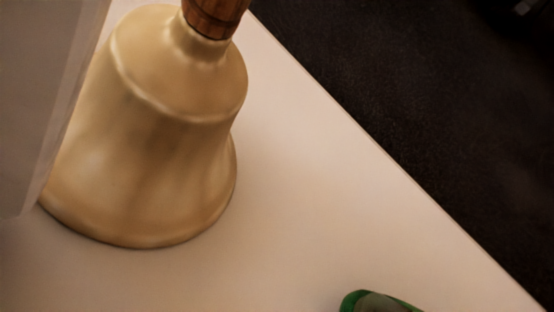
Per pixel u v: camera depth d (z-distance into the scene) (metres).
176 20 0.149
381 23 1.791
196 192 0.185
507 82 2.018
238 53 0.174
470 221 1.488
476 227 1.488
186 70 0.153
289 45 1.484
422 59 1.806
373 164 0.267
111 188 0.170
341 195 0.244
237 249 0.202
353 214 0.242
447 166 1.568
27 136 0.111
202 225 0.193
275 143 0.240
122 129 0.160
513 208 1.622
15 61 0.090
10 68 0.092
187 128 0.157
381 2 1.859
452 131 1.675
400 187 0.268
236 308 0.189
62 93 0.095
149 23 0.157
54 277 0.165
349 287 0.220
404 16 1.890
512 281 0.274
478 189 1.585
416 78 1.728
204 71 0.155
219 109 0.159
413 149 1.529
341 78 1.529
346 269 0.224
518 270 1.481
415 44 1.832
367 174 0.261
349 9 1.734
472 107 1.807
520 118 1.927
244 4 0.141
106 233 0.174
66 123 0.116
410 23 1.887
